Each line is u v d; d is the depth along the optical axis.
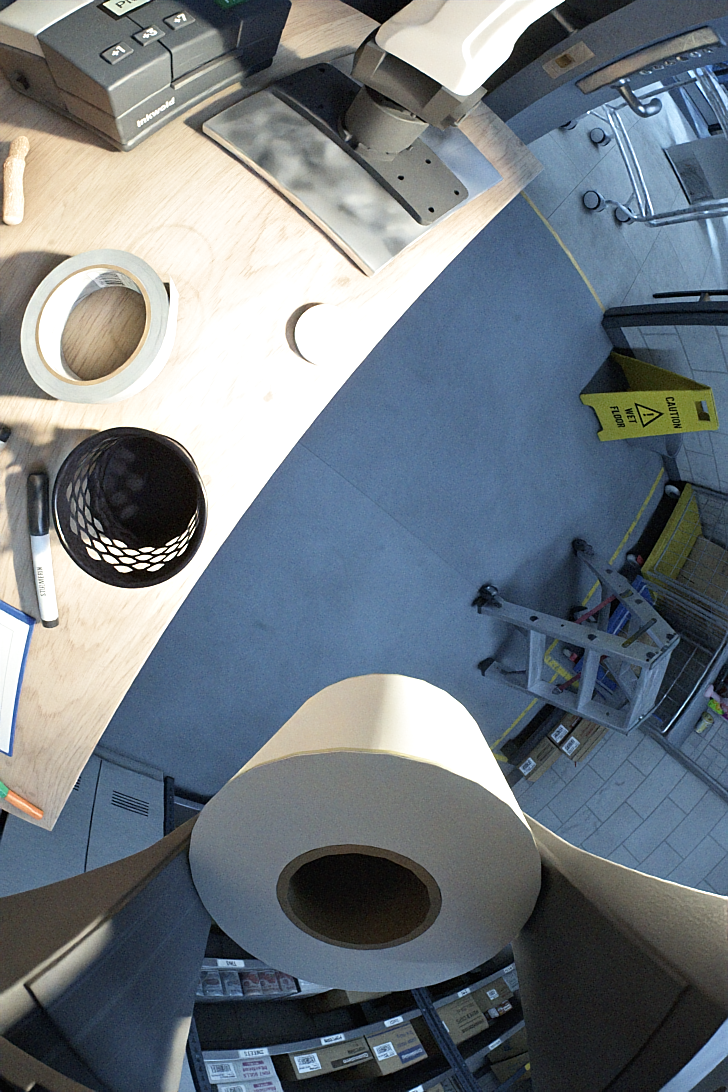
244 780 0.057
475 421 1.361
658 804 1.432
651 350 1.279
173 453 0.279
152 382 0.260
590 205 1.138
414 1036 0.664
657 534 2.039
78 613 0.295
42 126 0.133
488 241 1.136
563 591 1.836
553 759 1.998
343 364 0.300
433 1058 0.680
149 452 0.272
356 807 0.053
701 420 1.082
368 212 0.248
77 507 0.220
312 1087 0.427
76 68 0.072
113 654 0.317
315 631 1.439
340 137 0.207
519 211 1.118
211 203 0.222
